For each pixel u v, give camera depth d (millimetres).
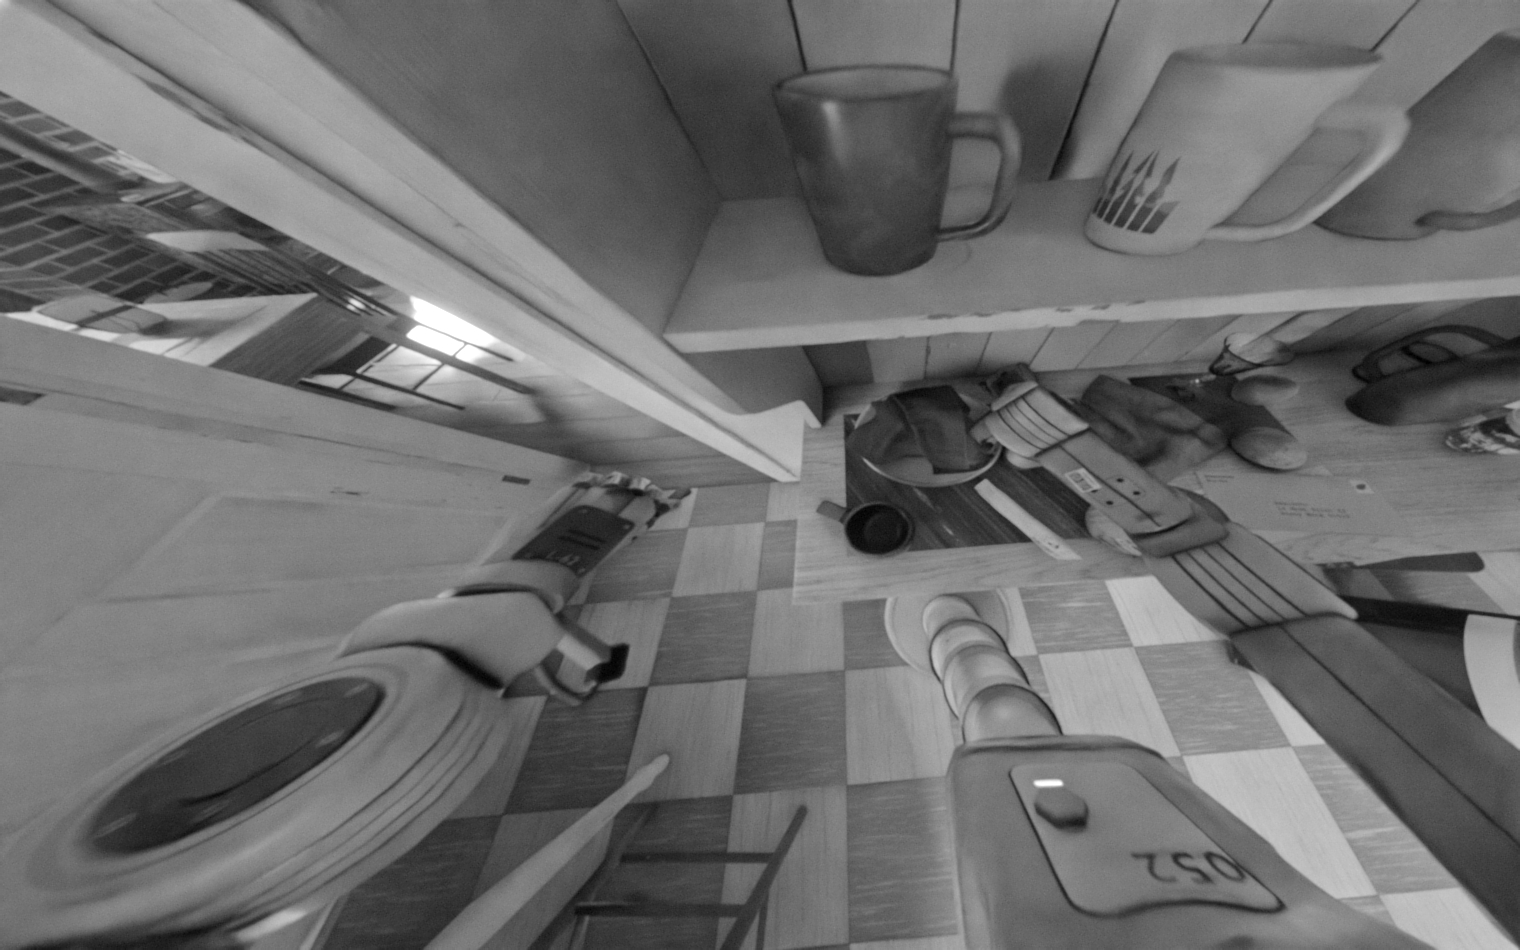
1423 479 483
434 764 97
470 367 1506
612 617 1131
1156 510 239
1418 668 653
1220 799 848
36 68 189
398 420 918
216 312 1061
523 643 133
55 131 1800
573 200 141
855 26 197
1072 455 248
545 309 409
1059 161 277
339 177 262
